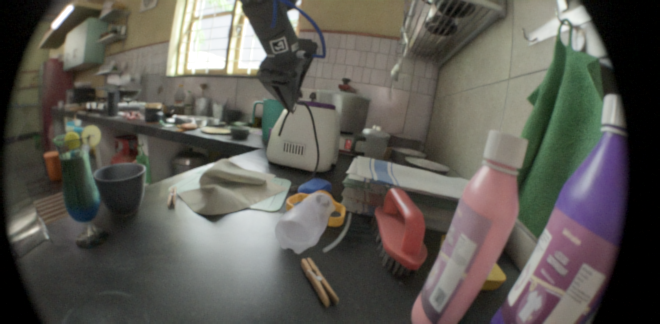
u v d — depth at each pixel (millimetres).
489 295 223
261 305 196
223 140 927
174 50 1676
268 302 201
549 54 242
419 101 1201
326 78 1326
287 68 313
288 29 272
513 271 269
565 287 94
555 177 214
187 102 1575
